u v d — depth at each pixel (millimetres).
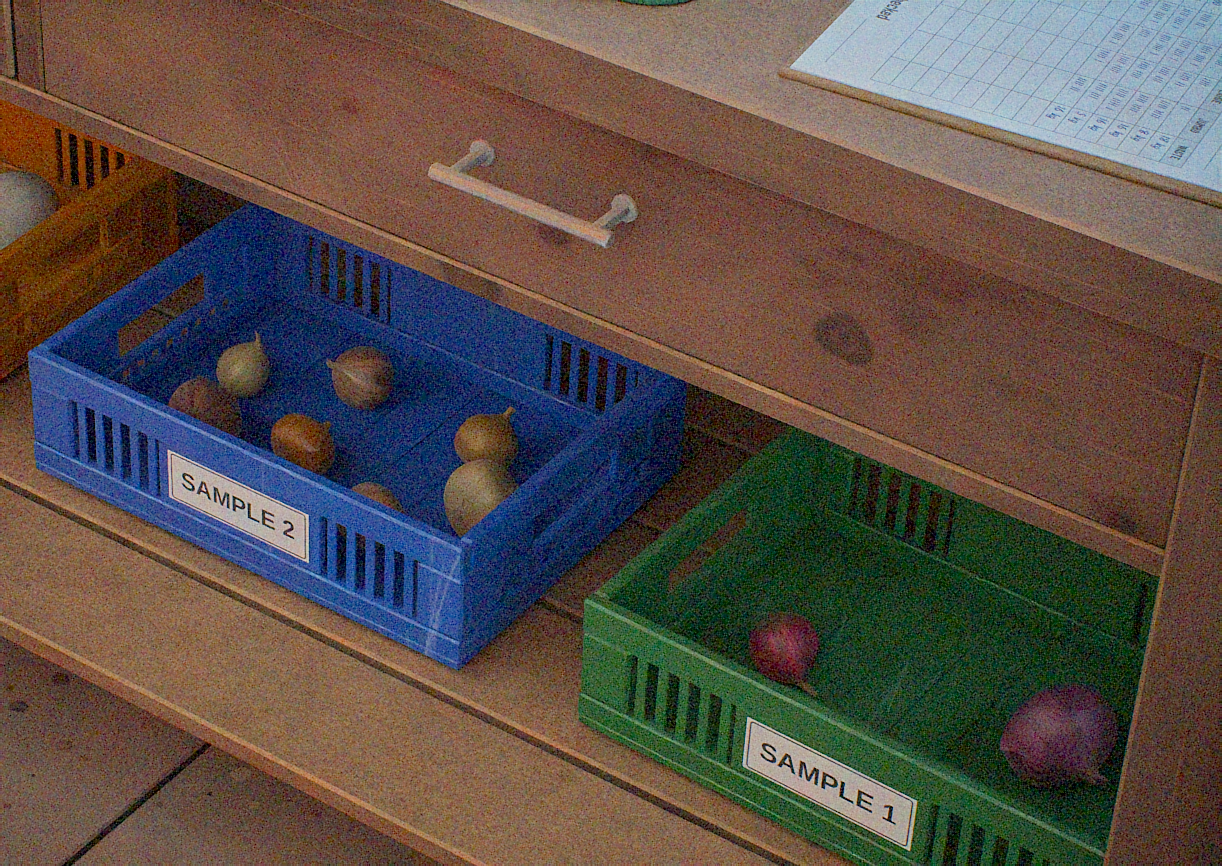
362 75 1832
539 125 1769
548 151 1774
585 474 2436
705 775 2160
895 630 2294
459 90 1793
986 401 1674
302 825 2457
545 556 2317
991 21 1698
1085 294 1559
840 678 2250
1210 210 1558
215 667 2271
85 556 2371
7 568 2357
